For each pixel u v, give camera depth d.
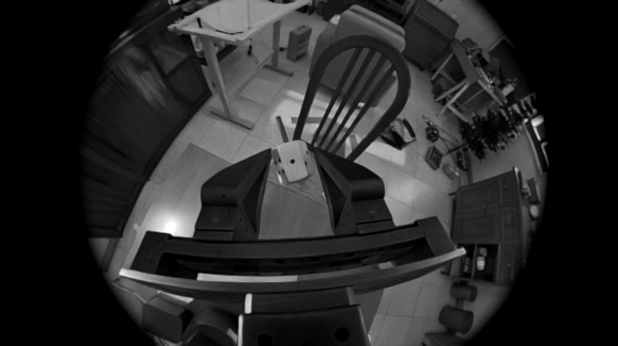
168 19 0.576
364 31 0.916
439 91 2.168
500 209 0.892
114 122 0.573
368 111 1.681
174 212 0.365
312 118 1.477
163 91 0.831
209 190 0.068
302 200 0.458
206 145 1.177
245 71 1.526
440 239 0.062
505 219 0.823
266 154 0.123
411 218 1.344
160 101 0.843
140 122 0.753
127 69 0.519
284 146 0.125
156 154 0.980
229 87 1.414
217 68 0.801
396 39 0.887
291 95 1.527
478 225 1.042
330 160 0.107
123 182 0.748
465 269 1.063
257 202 0.107
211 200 0.068
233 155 1.200
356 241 0.063
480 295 0.940
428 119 1.930
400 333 0.947
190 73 0.982
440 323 1.018
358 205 0.075
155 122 0.875
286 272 0.074
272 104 1.442
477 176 1.587
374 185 0.077
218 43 1.243
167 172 1.032
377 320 0.970
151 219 0.340
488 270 0.925
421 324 0.997
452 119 2.135
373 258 0.073
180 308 0.262
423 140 1.744
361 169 0.091
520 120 0.868
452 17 1.594
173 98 0.943
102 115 0.487
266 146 1.285
